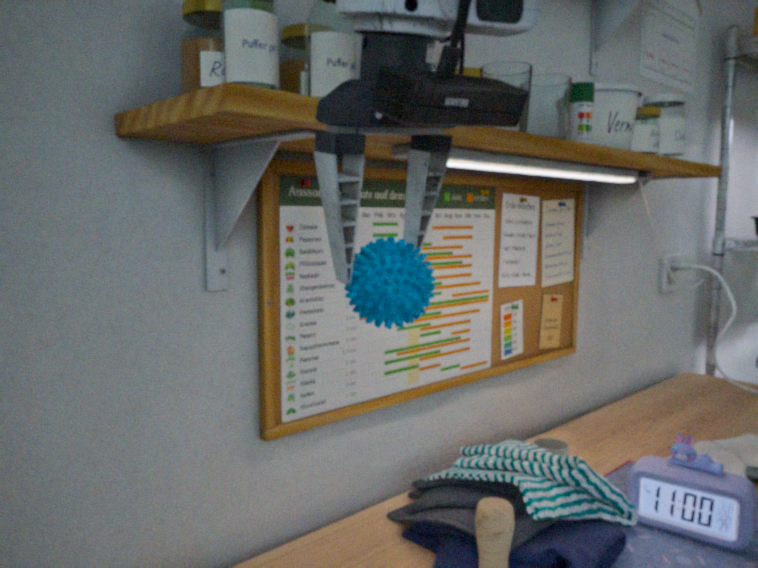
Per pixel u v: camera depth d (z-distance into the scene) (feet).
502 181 3.166
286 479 2.435
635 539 2.410
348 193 1.403
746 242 5.777
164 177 1.993
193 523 2.170
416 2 1.228
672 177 3.445
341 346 2.530
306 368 2.415
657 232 4.623
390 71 1.153
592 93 2.758
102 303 1.893
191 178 2.057
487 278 3.171
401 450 2.881
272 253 2.246
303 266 2.364
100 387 1.911
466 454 2.756
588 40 3.715
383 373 2.710
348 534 2.441
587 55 3.721
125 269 1.933
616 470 3.065
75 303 1.840
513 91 1.357
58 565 1.870
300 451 2.471
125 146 1.901
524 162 2.377
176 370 2.078
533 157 2.422
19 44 1.684
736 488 2.291
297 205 2.321
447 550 2.227
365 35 1.348
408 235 1.601
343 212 1.425
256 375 2.298
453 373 3.046
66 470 1.862
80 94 1.800
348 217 1.416
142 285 1.974
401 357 2.781
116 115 1.856
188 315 2.091
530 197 3.373
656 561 2.257
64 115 1.776
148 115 1.697
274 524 2.413
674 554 2.305
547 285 3.565
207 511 2.205
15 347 1.740
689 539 2.413
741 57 5.536
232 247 2.184
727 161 5.079
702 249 5.280
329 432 2.567
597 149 2.576
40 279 1.769
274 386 2.302
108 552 1.972
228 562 2.283
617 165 2.805
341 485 2.639
